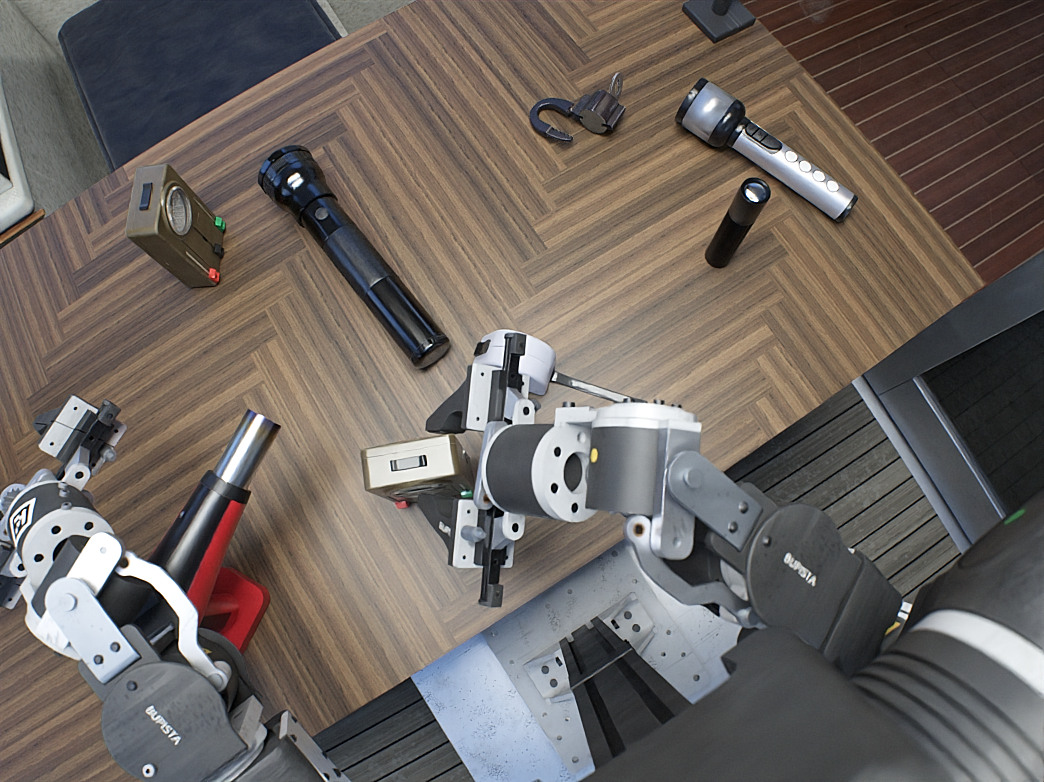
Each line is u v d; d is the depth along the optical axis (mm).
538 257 622
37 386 604
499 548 416
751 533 309
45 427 442
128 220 511
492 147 649
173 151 659
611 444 319
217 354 607
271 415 593
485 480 391
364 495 576
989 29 1631
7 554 396
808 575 315
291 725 369
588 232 627
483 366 424
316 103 667
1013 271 886
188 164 655
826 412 1394
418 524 569
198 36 920
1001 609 173
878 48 1609
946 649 175
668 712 361
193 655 331
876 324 602
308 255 627
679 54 672
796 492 1358
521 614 853
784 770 148
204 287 623
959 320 1044
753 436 581
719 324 604
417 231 630
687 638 851
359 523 570
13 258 637
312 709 536
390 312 570
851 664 337
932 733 155
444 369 599
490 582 411
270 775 329
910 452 1367
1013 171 1523
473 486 560
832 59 1600
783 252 619
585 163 643
